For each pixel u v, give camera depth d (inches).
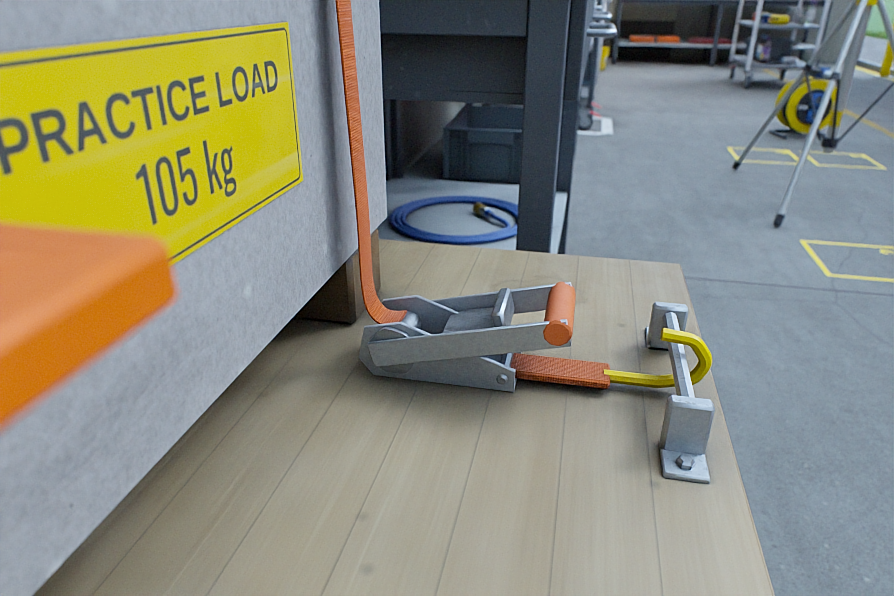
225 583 11.16
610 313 20.50
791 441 47.87
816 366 57.41
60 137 7.41
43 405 7.58
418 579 11.26
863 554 38.34
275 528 12.29
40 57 7.04
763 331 63.20
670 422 13.95
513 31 26.21
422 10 26.59
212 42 10.16
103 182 8.14
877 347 60.54
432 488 13.30
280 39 12.34
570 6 26.77
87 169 7.86
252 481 13.45
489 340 15.65
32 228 3.96
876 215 95.92
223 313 11.31
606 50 254.55
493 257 24.67
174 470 13.74
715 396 16.37
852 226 91.39
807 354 59.29
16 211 6.93
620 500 13.03
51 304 3.10
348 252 17.22
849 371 56.70
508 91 28.62
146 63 8.71
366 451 14.34
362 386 16.67
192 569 11.42
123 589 11.03
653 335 18.29
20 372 2.91
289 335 19.06
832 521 40.70
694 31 296.39
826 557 38.12
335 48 15.04
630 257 80.29
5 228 3.96
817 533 39.80
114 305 3.47
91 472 8.47
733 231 89.15
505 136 78.17
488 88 28.74
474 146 79.71
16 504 7.33
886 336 62.47
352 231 17.36
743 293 71.05
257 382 16.80
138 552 11.75
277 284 13.27
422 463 14.00
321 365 17.57
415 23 26.86
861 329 63.72
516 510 12.76
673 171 118.08
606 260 24.48
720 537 12.17
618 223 91.83
